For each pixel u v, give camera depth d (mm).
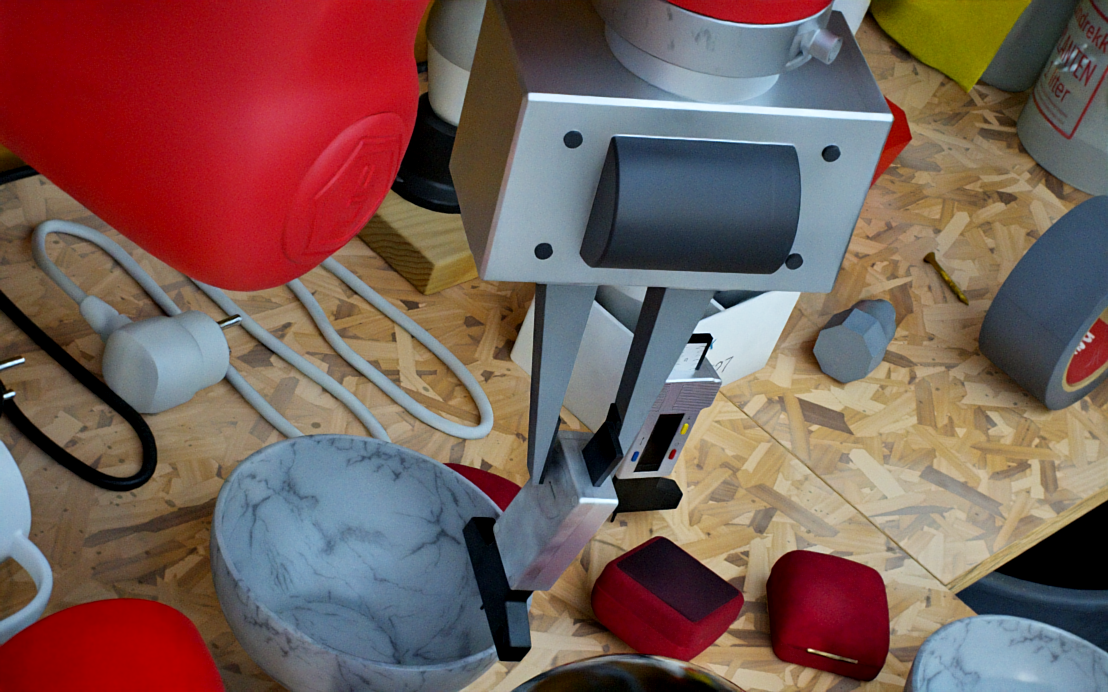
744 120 807
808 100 815
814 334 1356
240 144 555
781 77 822
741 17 770
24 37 571
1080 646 1118
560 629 1110
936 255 1461
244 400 1158
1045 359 1323
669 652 1090
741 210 806
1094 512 2175
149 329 1116
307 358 1197
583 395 1223
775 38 779
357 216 589
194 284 1212
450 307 1266
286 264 586
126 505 1080
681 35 776
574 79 795
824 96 819
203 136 556
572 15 823
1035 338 1323
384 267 1273
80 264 1195
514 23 812
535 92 785
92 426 1111
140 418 1116
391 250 1271
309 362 1186
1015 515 1289
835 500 1248
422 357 1227
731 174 805
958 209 1510
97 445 1103
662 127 802
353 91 566
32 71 571
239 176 557
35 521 1054
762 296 1255
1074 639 1118
